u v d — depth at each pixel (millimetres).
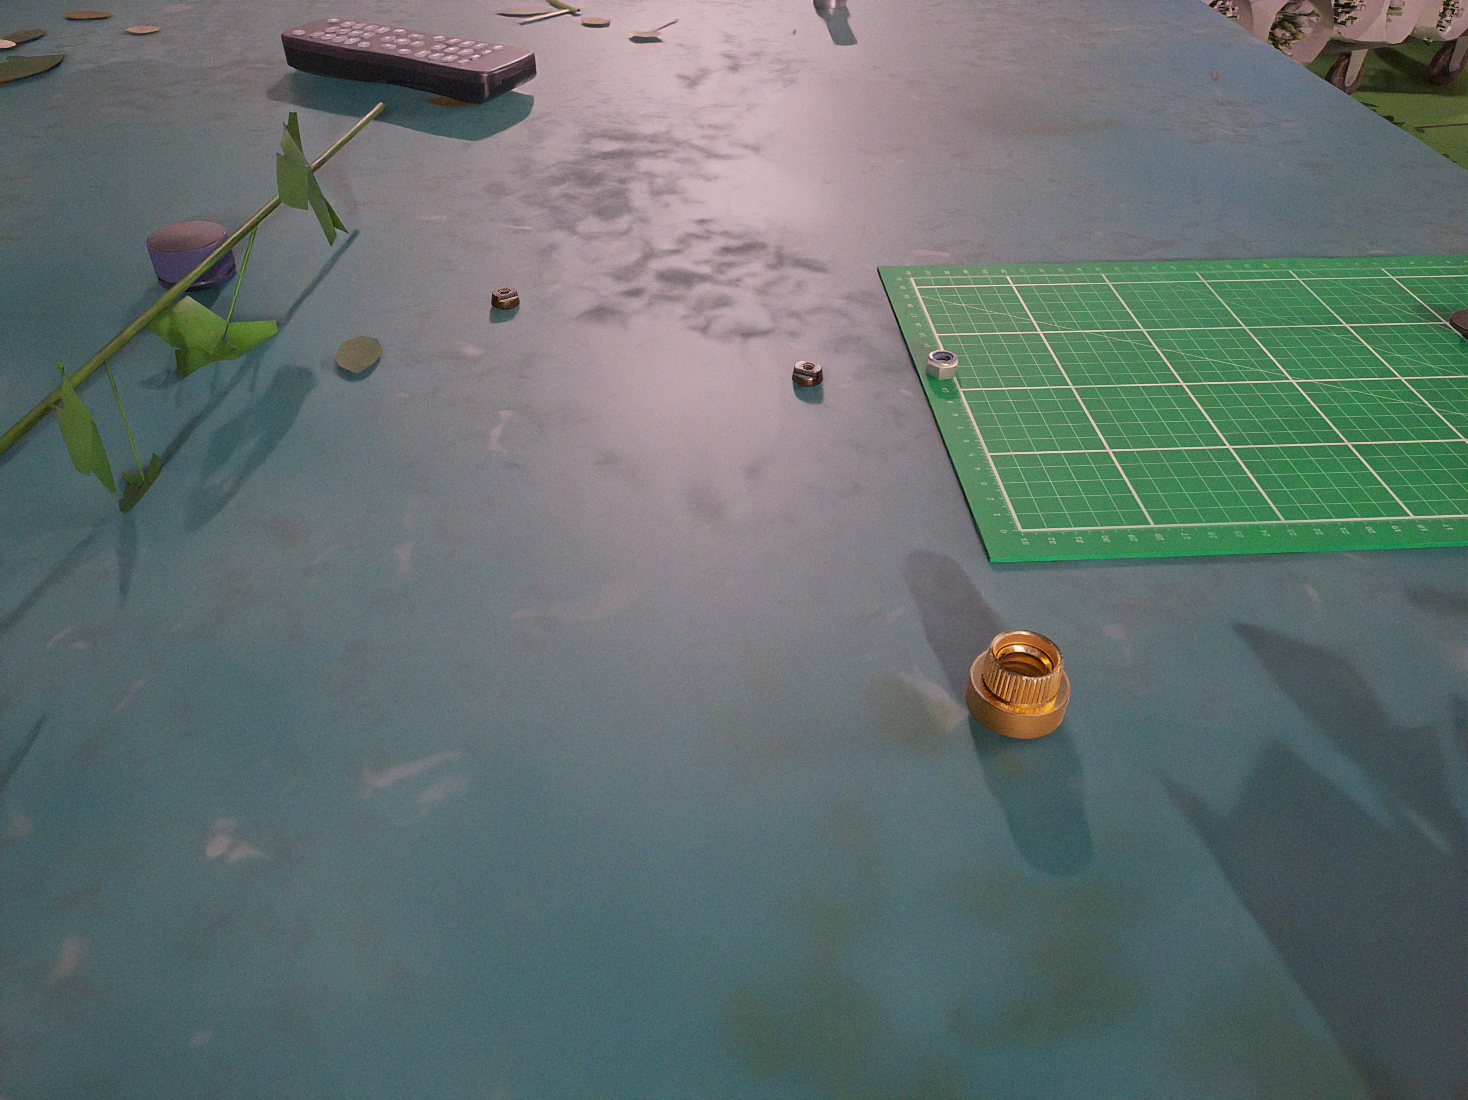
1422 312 552
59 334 527
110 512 421
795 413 479
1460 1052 264
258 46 897
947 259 600
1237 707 349
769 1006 272
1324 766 331
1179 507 426
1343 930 289
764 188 675
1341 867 304
